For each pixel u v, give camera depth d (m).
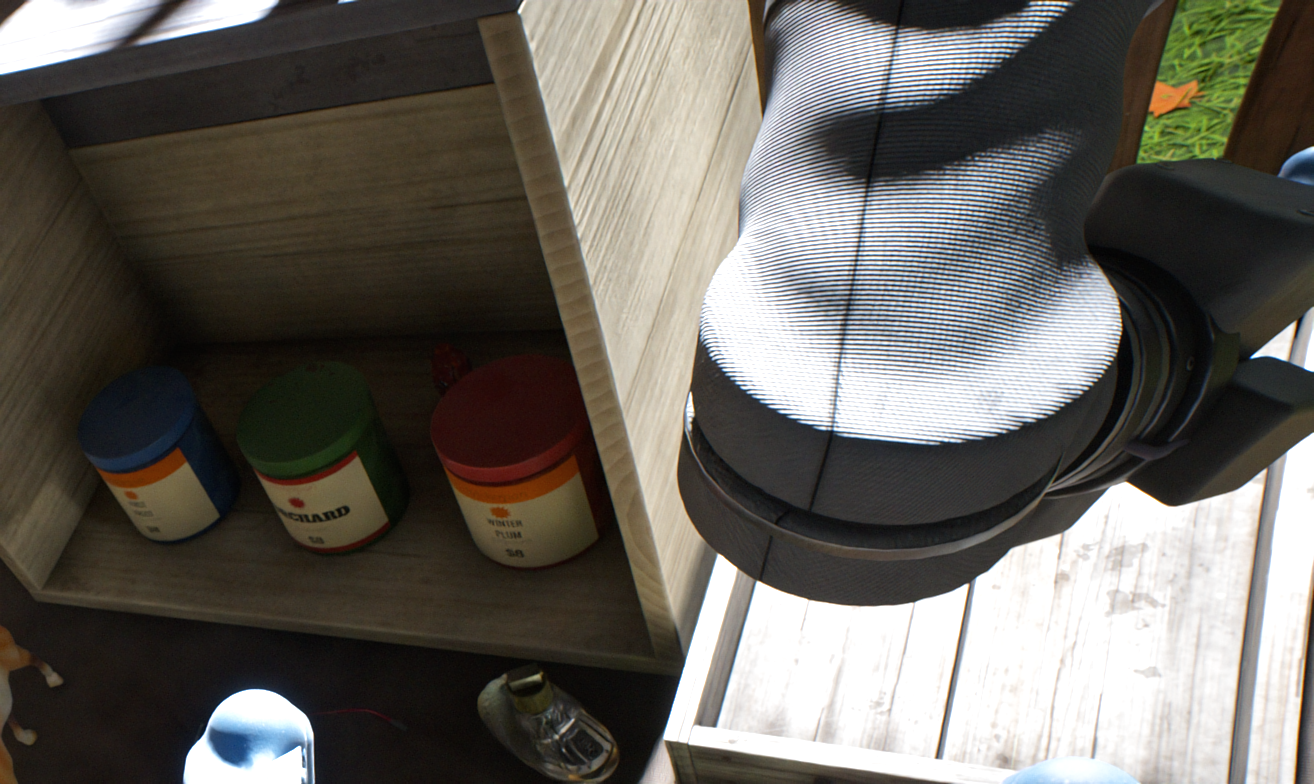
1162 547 0.659
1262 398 0.332
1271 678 0.568
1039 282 0.280
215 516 0.973
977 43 0.279
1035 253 0.280
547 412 0.757
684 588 0.718
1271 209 0.322
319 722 0.850
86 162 0.996
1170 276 0.332
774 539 0.312
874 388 0.281
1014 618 0.671
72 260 1.013
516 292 0.919
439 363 0.904
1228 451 0.338
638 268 0.591
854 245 0.287
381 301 0.984
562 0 0.485
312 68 0.836
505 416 0.770
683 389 0.671
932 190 0.281
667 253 0.623
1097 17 0.280
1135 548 0.664
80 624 1.010
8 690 0.867
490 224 0.879
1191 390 0.333
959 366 0.277
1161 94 1.672
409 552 0.877
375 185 0.894
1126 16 0.285
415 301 0.969
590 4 0.508
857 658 0.699
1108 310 0.277
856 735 0.675
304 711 0.861
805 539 0.304
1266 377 0.342
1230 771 0.598
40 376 0.999
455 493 0.811
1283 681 0.566
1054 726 0.633
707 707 0.699
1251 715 0.565
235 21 0.511
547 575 0.814
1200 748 0.600
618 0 0.532
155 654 0.954
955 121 0.280
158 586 0.971
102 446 0.934
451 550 0.861
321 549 0.903
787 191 0.304
